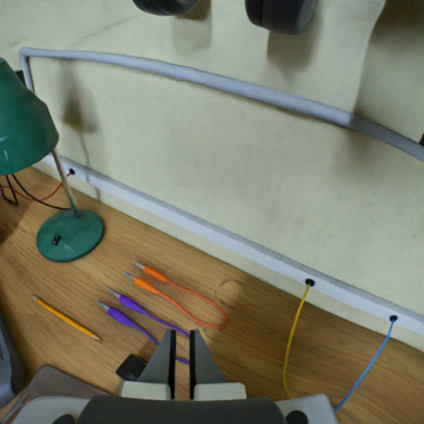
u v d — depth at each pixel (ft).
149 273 1.706
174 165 1.510
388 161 0.936
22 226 1.939
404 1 0.653
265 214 1.401
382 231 1.122
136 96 1.338
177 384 1.303
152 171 1.636
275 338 1.498
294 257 1.491
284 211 1.327
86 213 1.998
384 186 1.002
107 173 1.891
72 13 1.174
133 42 1.148
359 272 1.325
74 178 2.176
